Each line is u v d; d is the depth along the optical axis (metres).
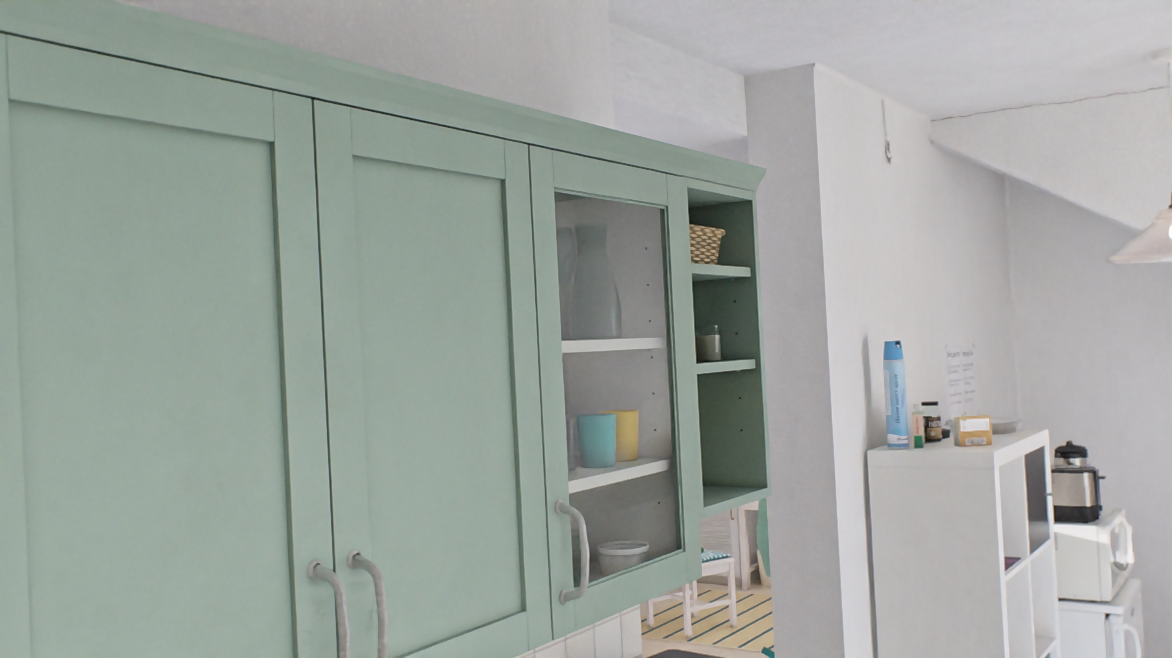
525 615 1.496
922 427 3.511
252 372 1.146
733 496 2.062
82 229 0.996
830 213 3.418
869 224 3.710
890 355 3.517
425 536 1.351
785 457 3.430
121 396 1.020
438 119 1.396
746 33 3.003
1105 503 5.136
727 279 2.203
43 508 0.953
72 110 0.992
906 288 4.006
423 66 1.880
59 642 0.959
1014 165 4.139
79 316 0.990
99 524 0.996
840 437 3.392
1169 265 4.976
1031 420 5.312
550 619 1.542
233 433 1.122
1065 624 4.039
